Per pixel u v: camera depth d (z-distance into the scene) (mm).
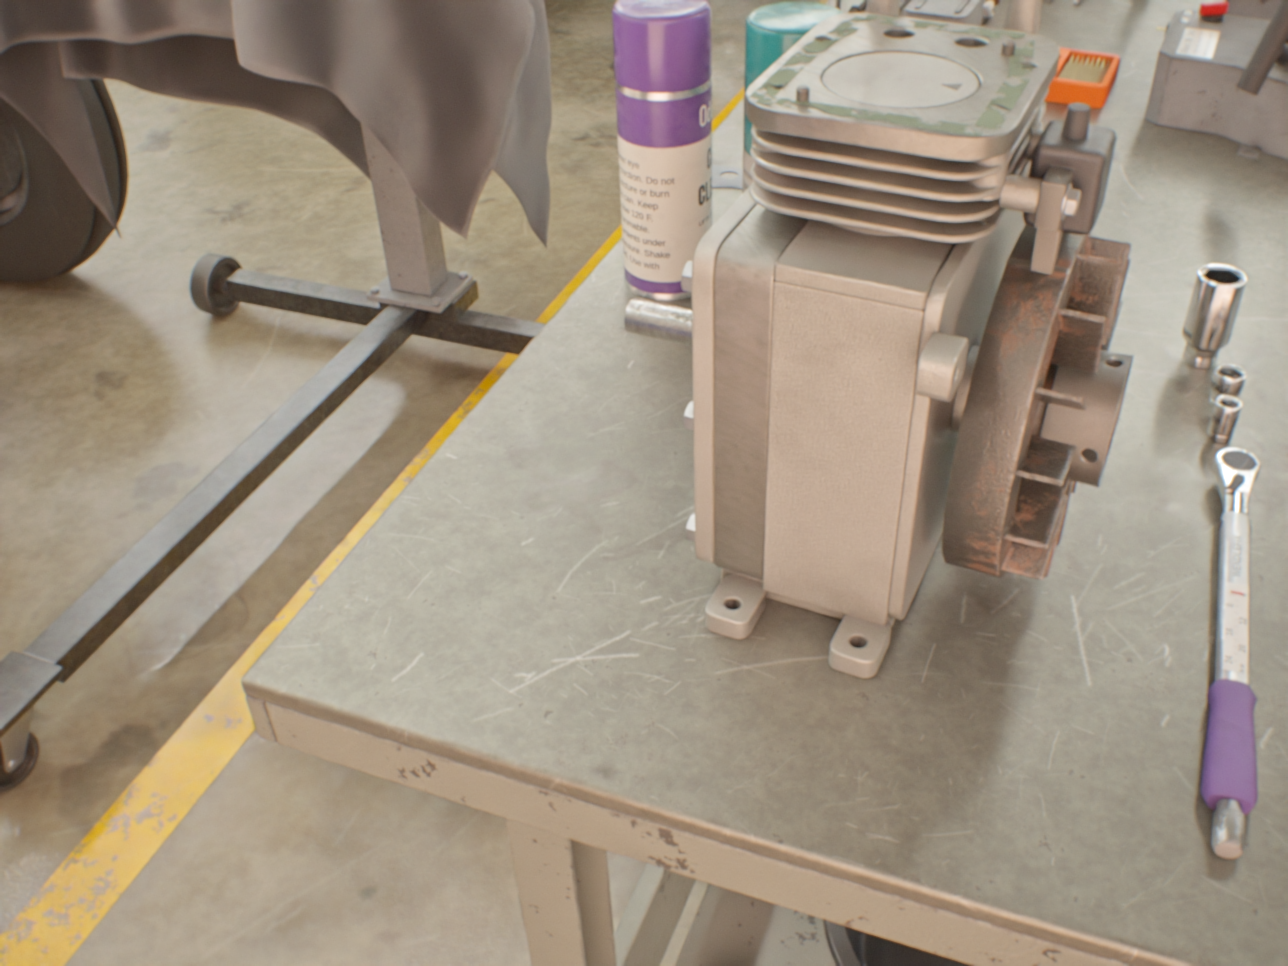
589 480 728
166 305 2610
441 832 1543
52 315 2596
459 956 1408
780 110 504
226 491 1880
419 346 2445
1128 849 518
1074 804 537
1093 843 521
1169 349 818
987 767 554
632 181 841
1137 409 766
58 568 1957
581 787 555
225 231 2875
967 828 529
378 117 1569
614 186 2991
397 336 2247
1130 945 483
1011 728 571
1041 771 552
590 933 931
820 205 533
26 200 2497
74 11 1643
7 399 2348
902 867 515
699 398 577
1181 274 896
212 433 2235
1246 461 692
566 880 805
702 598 646
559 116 3350
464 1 1577
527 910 848
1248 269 900
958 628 623
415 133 1629
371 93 1548
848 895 529
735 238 536
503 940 1422
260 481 1948
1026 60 541
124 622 1717
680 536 686
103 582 1726
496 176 3059
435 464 745
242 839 1542
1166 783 544
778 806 542
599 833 572
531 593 654
